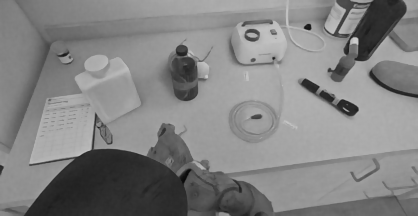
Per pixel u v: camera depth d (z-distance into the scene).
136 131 0.654
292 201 1.099
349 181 0.931
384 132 0.651
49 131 0.644
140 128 0.659
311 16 0.937
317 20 0.954
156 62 0.812
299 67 0.798
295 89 0.742
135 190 0.156
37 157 0.600
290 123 0.668
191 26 0.902
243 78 0.769
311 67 0.798
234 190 0.384
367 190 1.122
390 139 0.639
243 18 0.903
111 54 0.836
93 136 0.641
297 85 0.751
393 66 0.728
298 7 0.903
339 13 0.814
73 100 0.706
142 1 0.816
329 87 0.747
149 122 0.671
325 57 0.827
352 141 0.635
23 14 0.782
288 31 0.875
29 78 0.773
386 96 0.725
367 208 1.382
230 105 0.705
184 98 0.703
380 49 0.851
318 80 0.764
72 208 0.141
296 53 0.839
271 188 0.856
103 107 0.612
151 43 0.870
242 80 0.763
